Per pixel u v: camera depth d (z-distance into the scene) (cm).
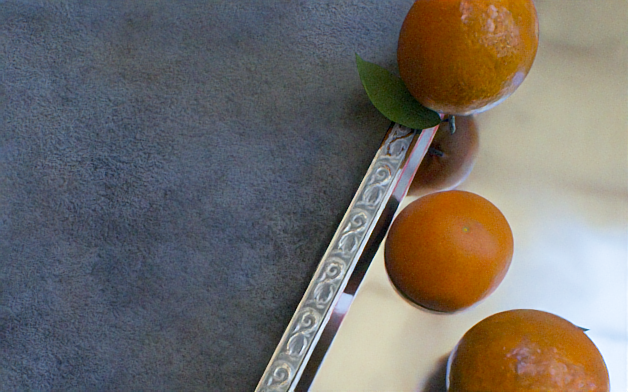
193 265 40.9
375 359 39.1
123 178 42.6
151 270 40.8
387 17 46.2
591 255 41.1
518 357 31.2
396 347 39.3
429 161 43.0
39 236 41.4
